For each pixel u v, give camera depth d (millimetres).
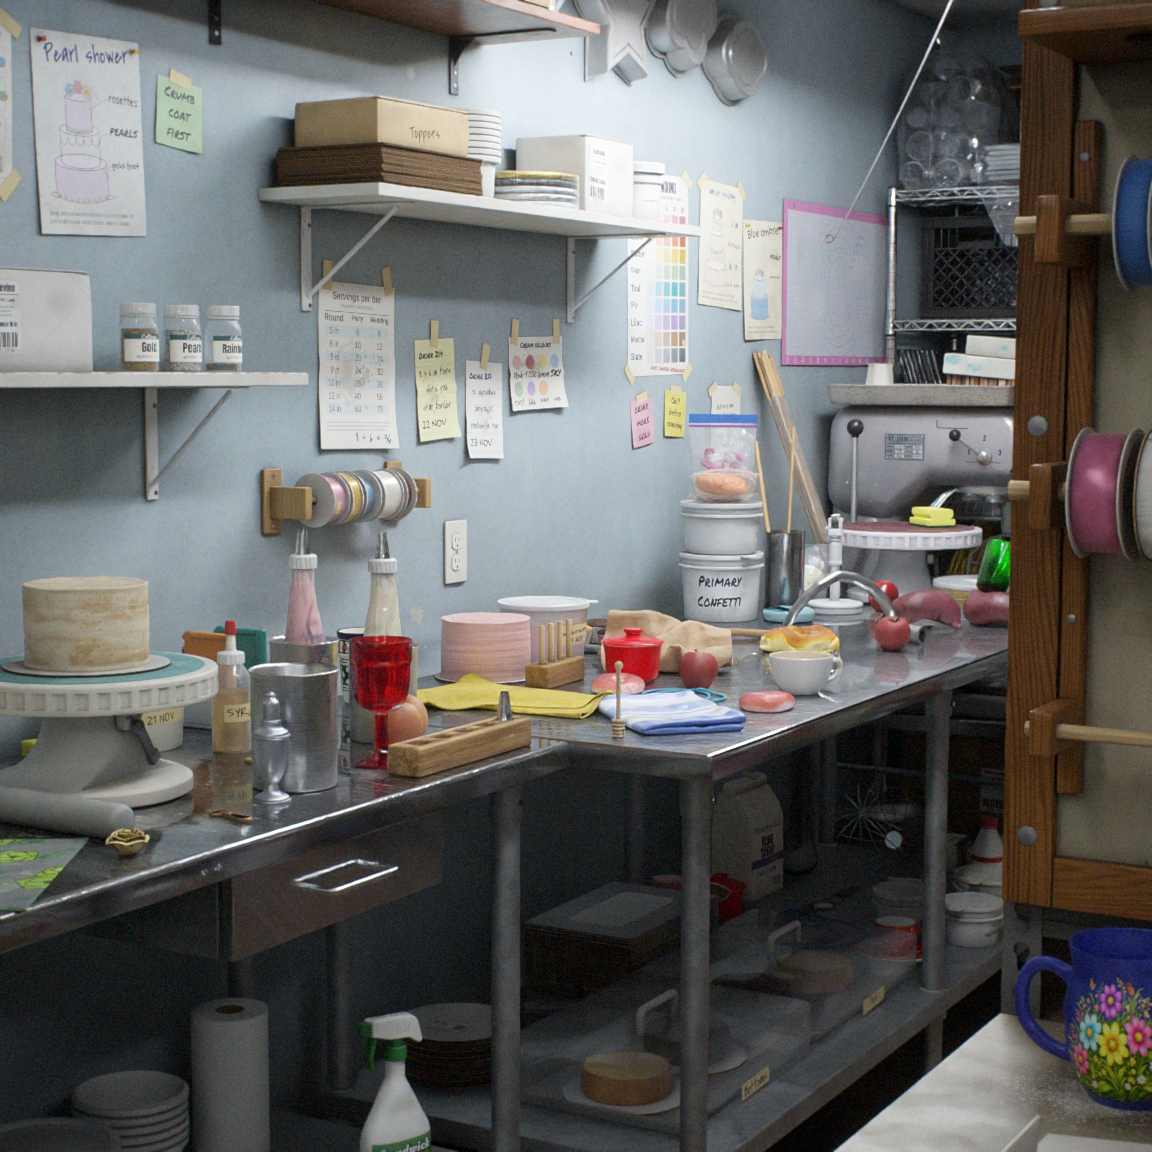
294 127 3314
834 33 5167
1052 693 1727
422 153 3246
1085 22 1510
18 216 2805
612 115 4211
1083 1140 1469
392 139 3209
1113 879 1714
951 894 4207
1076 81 1682
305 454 3385
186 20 3077
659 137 4392
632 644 3448
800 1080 3344
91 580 2578
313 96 3352
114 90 2949
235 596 3248
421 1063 3317
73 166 2886
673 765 2861
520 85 3898
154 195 3037
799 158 5023
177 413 3107
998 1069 1634
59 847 2267
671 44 4322
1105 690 1718
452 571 3774
